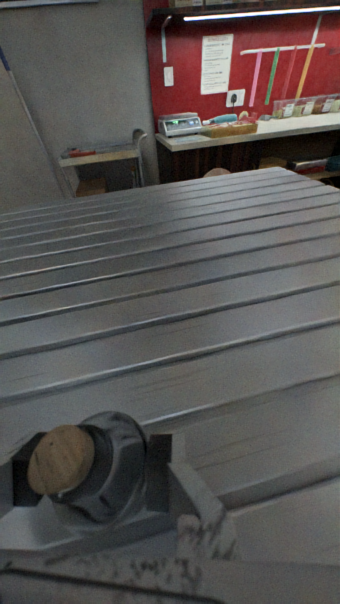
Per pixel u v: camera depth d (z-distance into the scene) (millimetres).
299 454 124
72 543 114
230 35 1261
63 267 297
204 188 485
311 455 124
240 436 133
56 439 55
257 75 1374
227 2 1056
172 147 1129
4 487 67
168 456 69
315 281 230
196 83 1388
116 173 1695
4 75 1207
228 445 131
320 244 281
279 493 121
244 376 161
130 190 518
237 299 220
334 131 1786
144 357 180
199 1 1037
